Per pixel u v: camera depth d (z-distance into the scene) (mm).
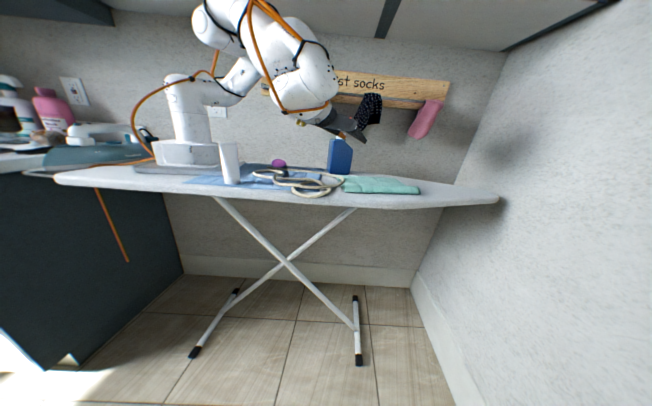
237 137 869
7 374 700
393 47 728
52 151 508
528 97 630
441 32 633
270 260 1169
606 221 410
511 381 557
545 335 491
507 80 725
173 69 759
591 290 418
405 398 735
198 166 575
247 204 1016
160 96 799
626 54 416
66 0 576
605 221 412
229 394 702
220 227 1078
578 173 470
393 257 1171
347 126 461
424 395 748
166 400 673
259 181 548
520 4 474
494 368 614
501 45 681
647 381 333
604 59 452
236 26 372
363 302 1128
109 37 716
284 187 516
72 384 690
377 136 867
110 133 845
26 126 751
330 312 1048
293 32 321
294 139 873
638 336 349
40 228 590
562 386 444
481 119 835
